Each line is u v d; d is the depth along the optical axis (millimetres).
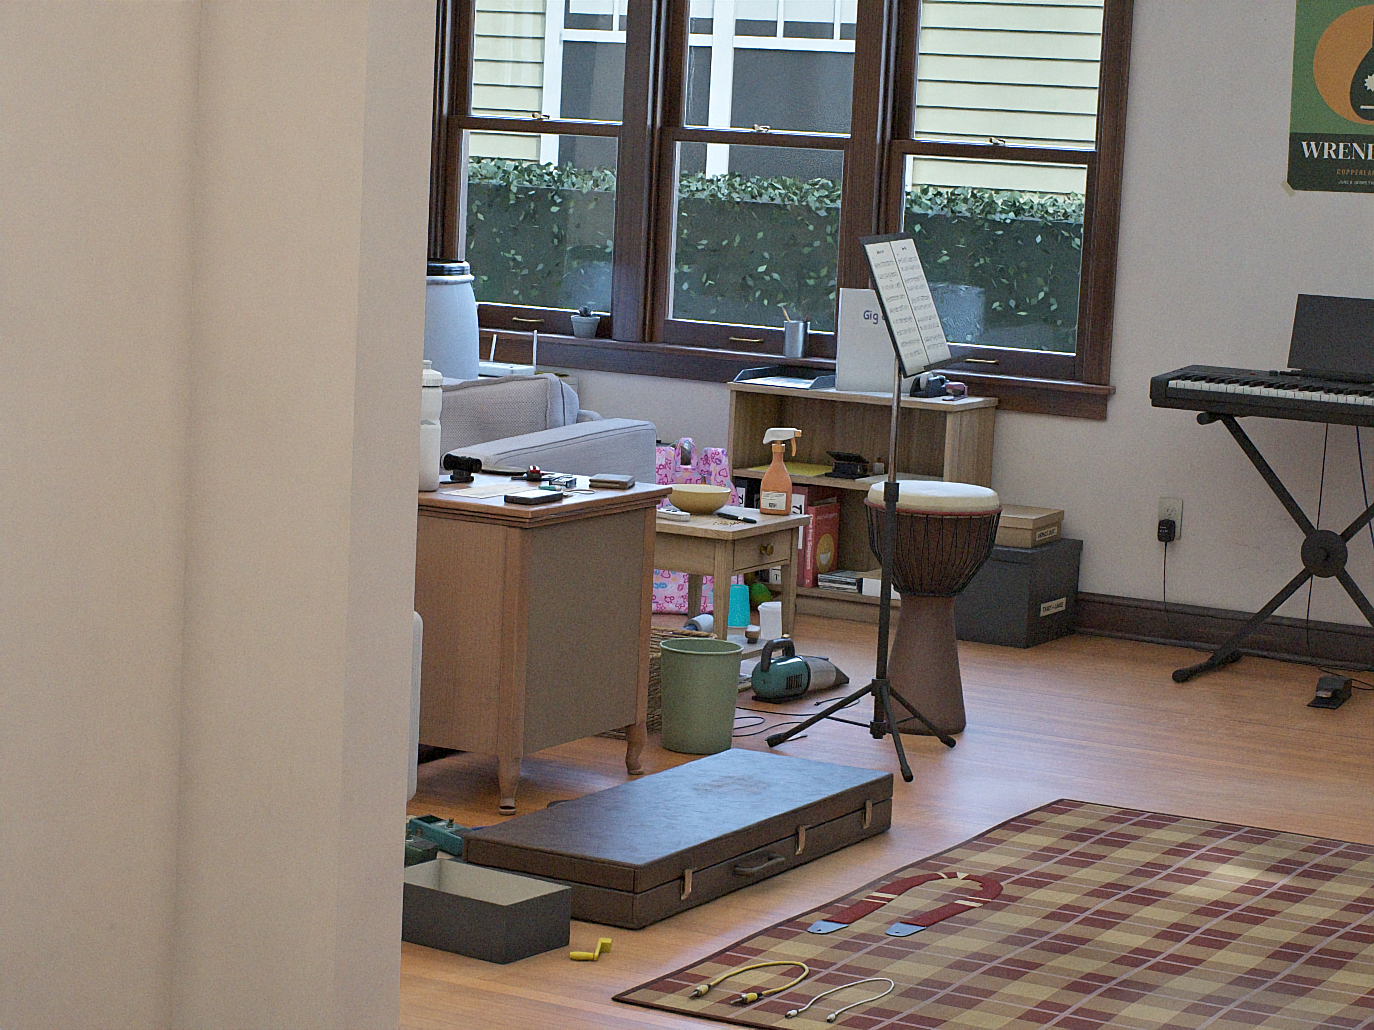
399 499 3634
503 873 5915
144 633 3618
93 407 3501
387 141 3542
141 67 3513
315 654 3593
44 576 3460
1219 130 9242
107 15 3455
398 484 3629
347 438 3547
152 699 3643
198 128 3607
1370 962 5969
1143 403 9424
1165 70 9304
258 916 3662
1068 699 8491
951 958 5856
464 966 5670
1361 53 9024
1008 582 9252
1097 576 9540
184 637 3678
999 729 8041
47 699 3485
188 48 3579
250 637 3634
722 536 8186
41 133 3383
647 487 7199
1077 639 9451
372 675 3623
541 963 5713
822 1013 5467
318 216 3540
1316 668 9152
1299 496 9223
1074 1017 5516
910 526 7812
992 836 6843
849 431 9857
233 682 3651
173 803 3696
